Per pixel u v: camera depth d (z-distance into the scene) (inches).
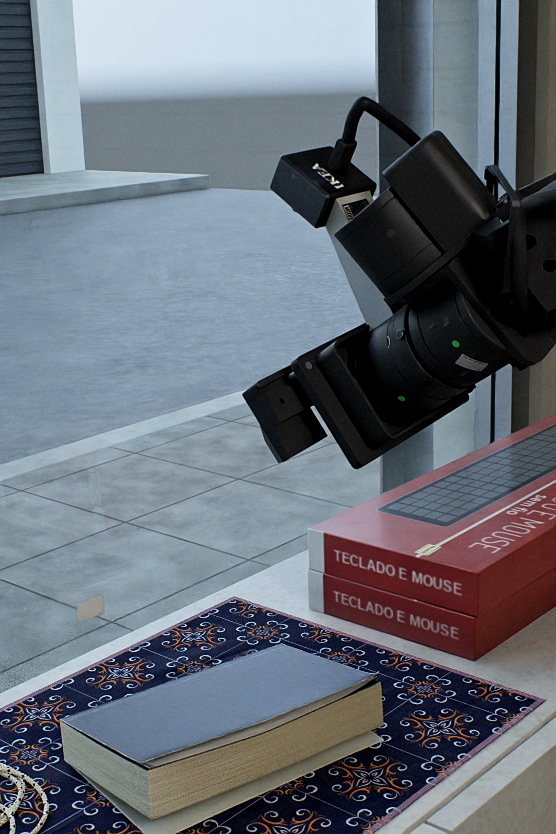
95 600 31.63
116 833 28.76
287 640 38.19
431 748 31.87
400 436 27.66
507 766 31.15
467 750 31.72
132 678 36.13
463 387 26.31
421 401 26.66
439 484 43.28
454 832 28.73
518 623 38.17
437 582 36.71
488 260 25.13
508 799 30.54
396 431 27.65
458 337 24.88
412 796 29.81
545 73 53.43
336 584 39.37
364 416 26.69
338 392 26.95
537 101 53.97
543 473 44.06
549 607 39.62
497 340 24.63
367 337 27.31
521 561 37.58
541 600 39.12
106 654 37.77
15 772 31.01
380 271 25.10
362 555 38.37
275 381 27.34
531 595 38.54
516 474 44.05
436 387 26.12
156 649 37.90
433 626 37.17
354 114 26.75
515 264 23.38
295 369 26.96
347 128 26.99
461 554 37.03
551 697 34.29
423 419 27.23
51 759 31.98
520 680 35.30
